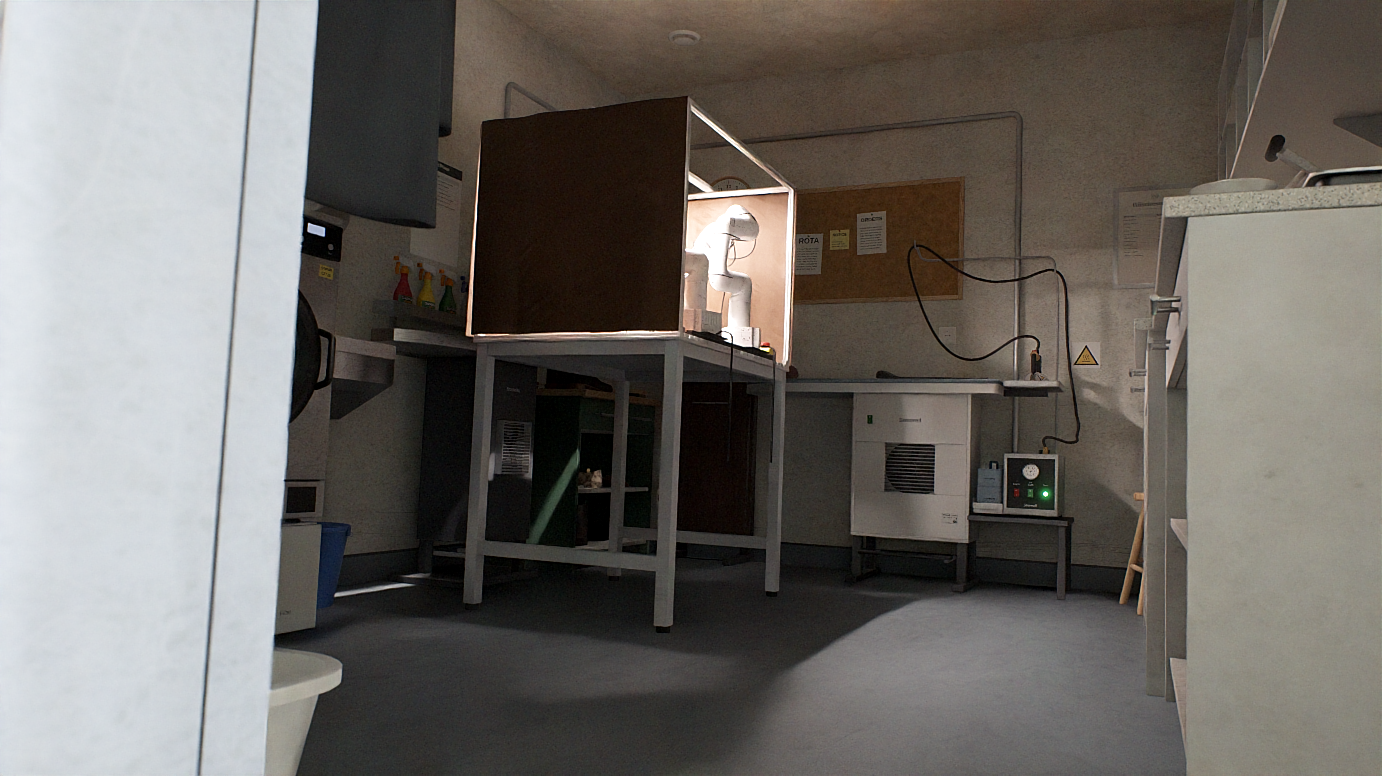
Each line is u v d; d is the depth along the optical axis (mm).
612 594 3627
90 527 415
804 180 5060
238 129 482
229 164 478
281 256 524
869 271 4859
